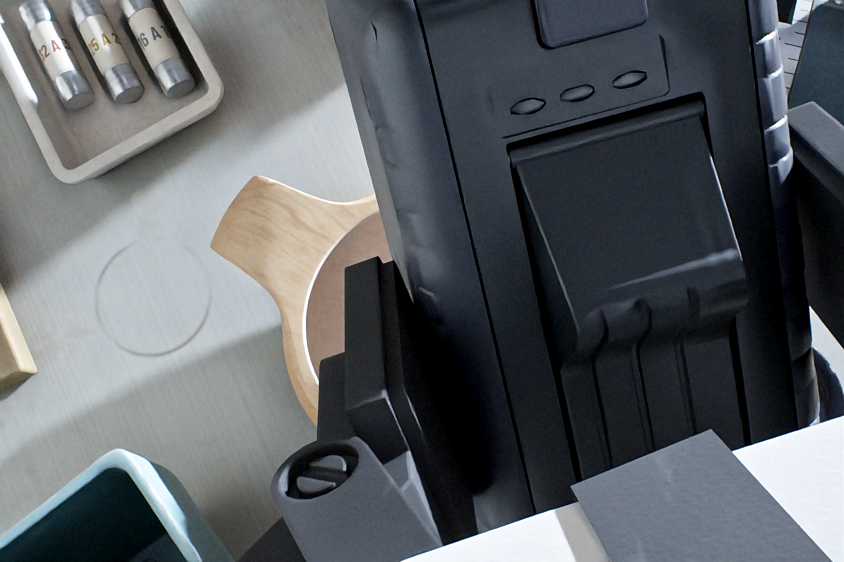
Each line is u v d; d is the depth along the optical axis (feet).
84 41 1.599
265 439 1.481
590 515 0.293
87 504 1.265
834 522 0.259
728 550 0.258
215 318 1.517
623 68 0.428
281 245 1.262
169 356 1.516
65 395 1.524
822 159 0.452
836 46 1.070
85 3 1.555
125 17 1.559
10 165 1.590
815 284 0.510
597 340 0.437
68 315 1.543
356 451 0.408
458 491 0.467
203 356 1.510
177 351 1.515
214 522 1.471
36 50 1.605
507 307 0.456
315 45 1.564
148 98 1.572
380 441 0.421
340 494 0.385
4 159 1.592
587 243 0.433
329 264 1.324
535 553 0.291
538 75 0.424
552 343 0.468
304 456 0.415
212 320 1.517
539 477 0.487
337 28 0.553
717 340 0.476
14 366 1.488
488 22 0.413
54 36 1.555
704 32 0.426
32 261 1.562
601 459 0.489
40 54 1.560
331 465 0.404
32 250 1.565
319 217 1.261
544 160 0.436
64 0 1.613
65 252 1.558
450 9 0.411
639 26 0.422
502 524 0.500
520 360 0.465
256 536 1.462
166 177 1.558
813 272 0.506
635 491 0.296
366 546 0.356
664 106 0.439
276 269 1.258
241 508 1.470
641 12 0.412
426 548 0.345
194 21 1.592
